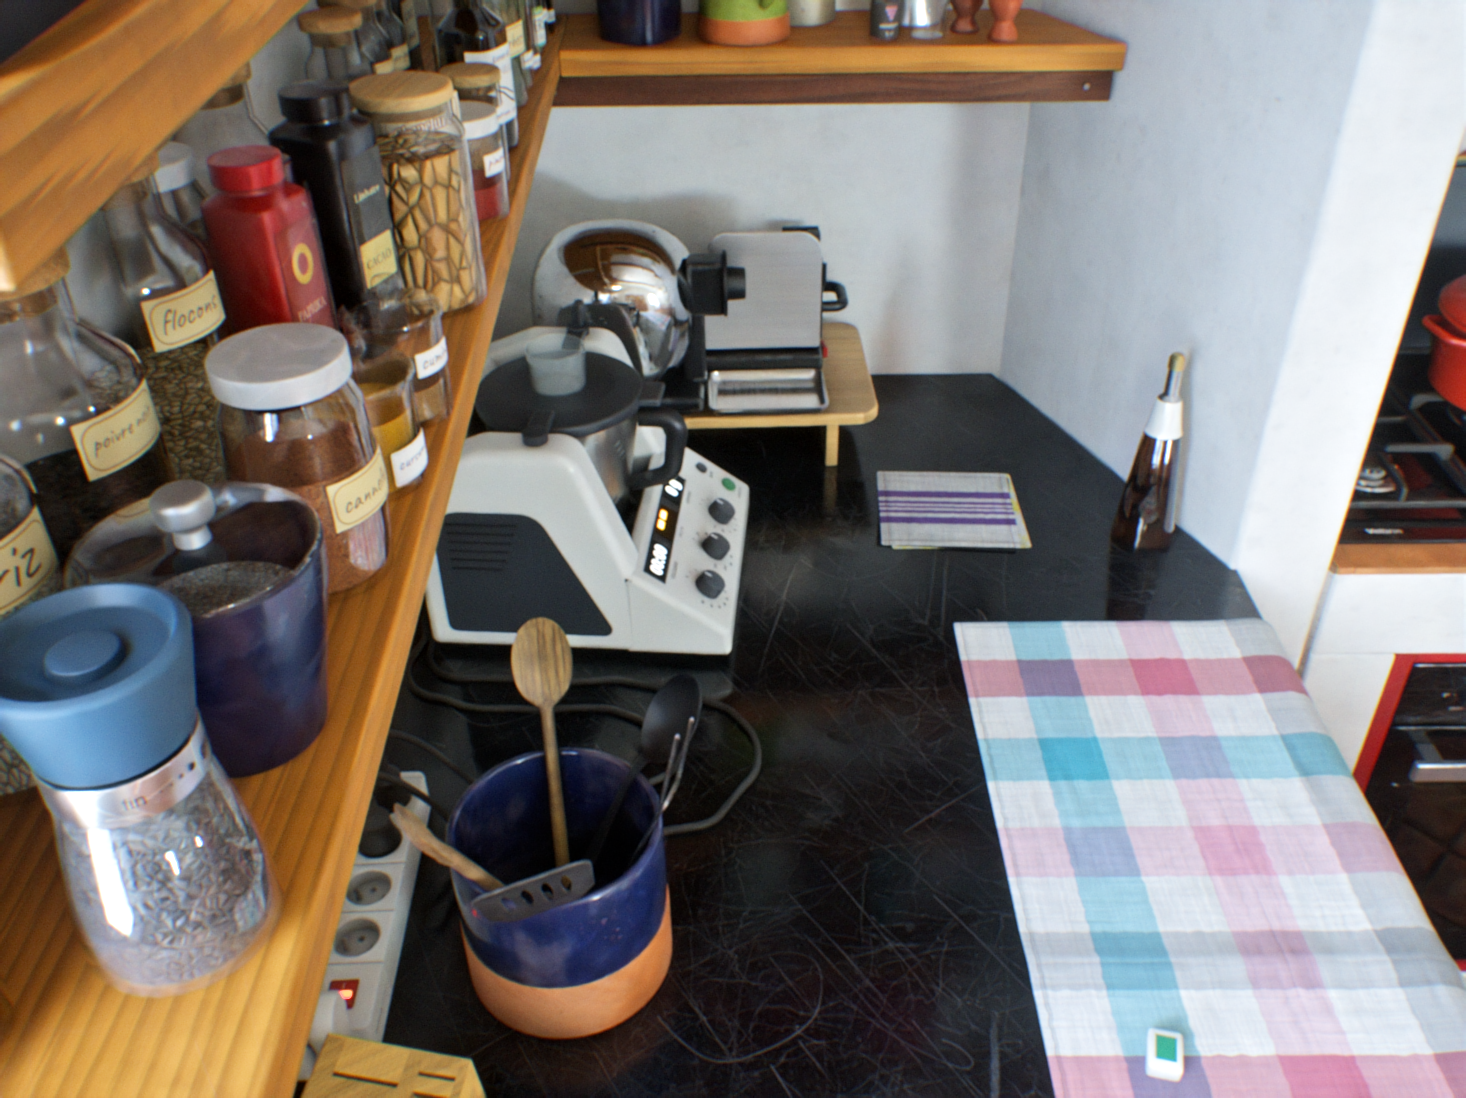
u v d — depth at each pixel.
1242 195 1.386
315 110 0.772
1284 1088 0.986
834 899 1.140
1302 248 1.322
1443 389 1.755
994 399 1.882
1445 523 1.597
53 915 0.486
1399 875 1.151
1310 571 1.540
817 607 1.484
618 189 1.792
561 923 0.949
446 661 1.413
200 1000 0.455
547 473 1.275
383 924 1.072
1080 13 1.580
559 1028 1.019
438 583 1.365
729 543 1.463
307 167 0.787
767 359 1.723
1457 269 1.926
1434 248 1.912
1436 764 1.667
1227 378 1.472
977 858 1.176
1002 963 1.083
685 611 1.364
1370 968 1.070
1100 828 1.203
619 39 1.516
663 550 1.404
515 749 1.300
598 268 1.549
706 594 1.391
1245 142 1.365
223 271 0.713
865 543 1.587
